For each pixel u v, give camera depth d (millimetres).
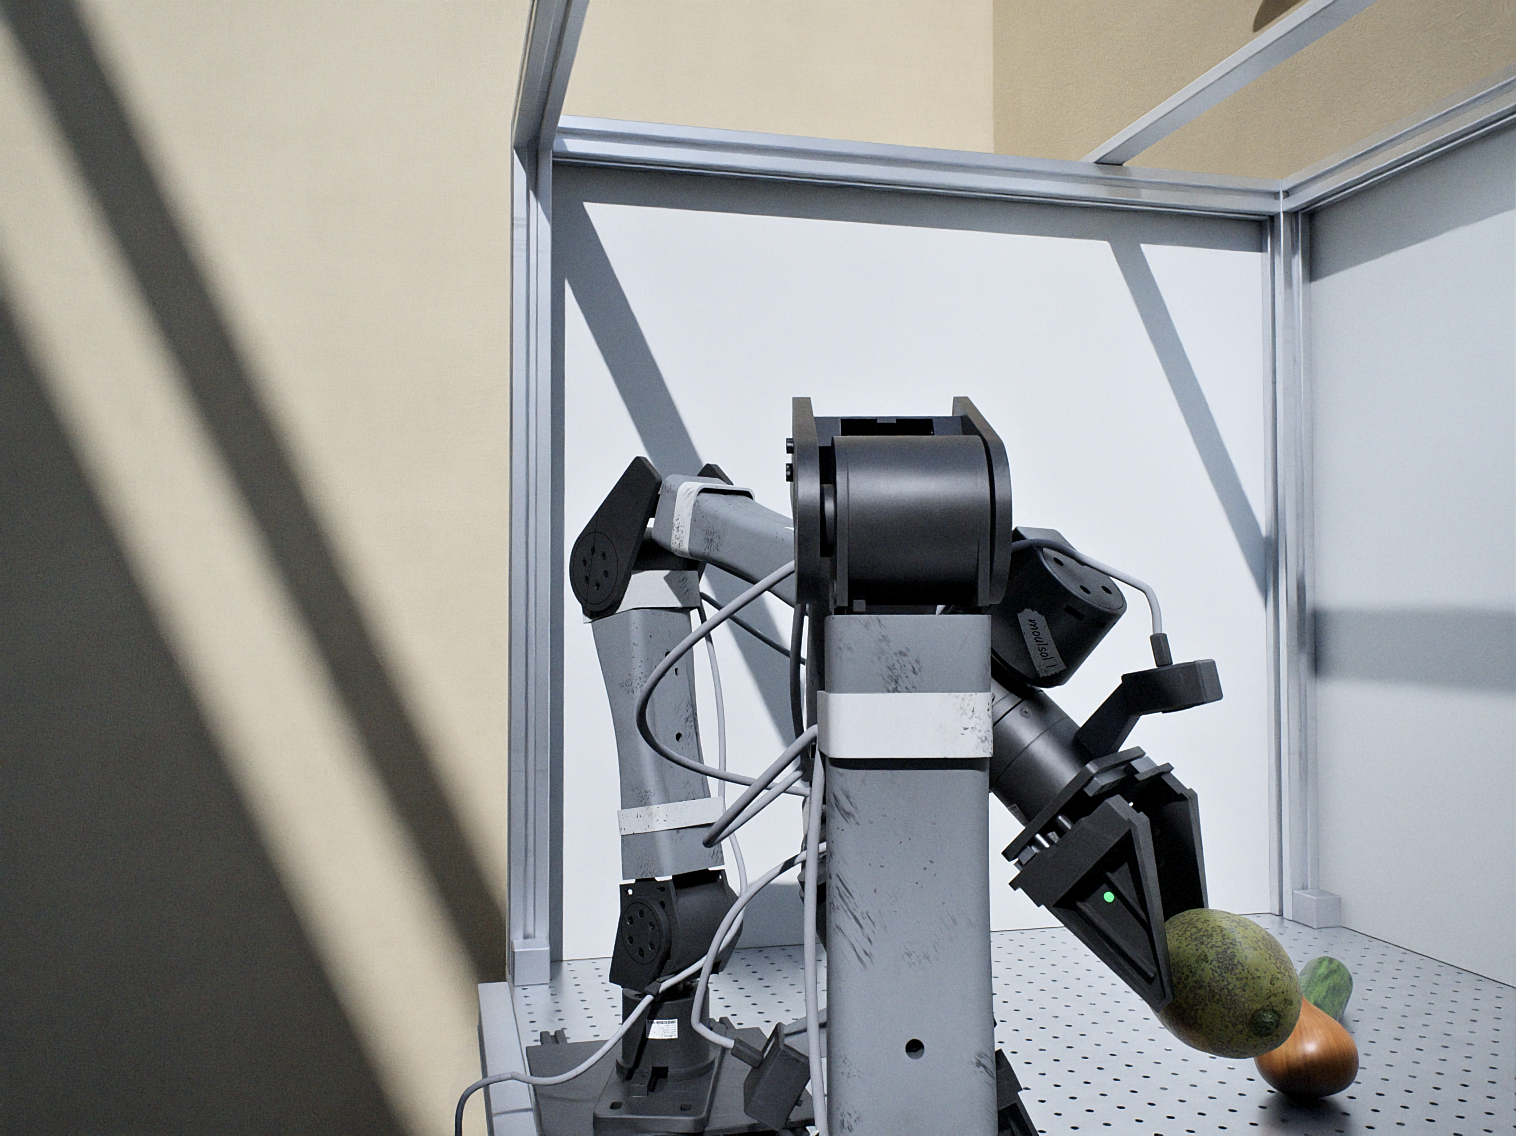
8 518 2119
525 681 1307
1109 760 685
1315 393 1528
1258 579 1553
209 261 2203
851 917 467
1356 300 1461
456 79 2310
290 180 2238
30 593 2123
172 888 2160
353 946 2225
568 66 1113
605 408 1367
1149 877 637
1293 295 1541
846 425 545
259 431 2214
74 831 2128
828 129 2473
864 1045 457
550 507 1349
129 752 2151
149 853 2154
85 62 2167
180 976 2159
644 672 922
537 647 1302
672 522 898
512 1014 1173
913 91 2516
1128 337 1520
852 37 2490
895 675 464
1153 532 1520
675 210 1391
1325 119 1578
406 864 2250
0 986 2095
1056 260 1500
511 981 1266
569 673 1349
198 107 2207
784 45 2457
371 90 2275
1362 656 1448
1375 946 1392
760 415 1408
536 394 1311
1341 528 1483
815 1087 511
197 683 2179
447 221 2299
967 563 463
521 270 1310
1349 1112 938
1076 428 1500
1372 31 1498
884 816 469
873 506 459
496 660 2296
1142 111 1995
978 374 1472
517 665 1297
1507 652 1252
